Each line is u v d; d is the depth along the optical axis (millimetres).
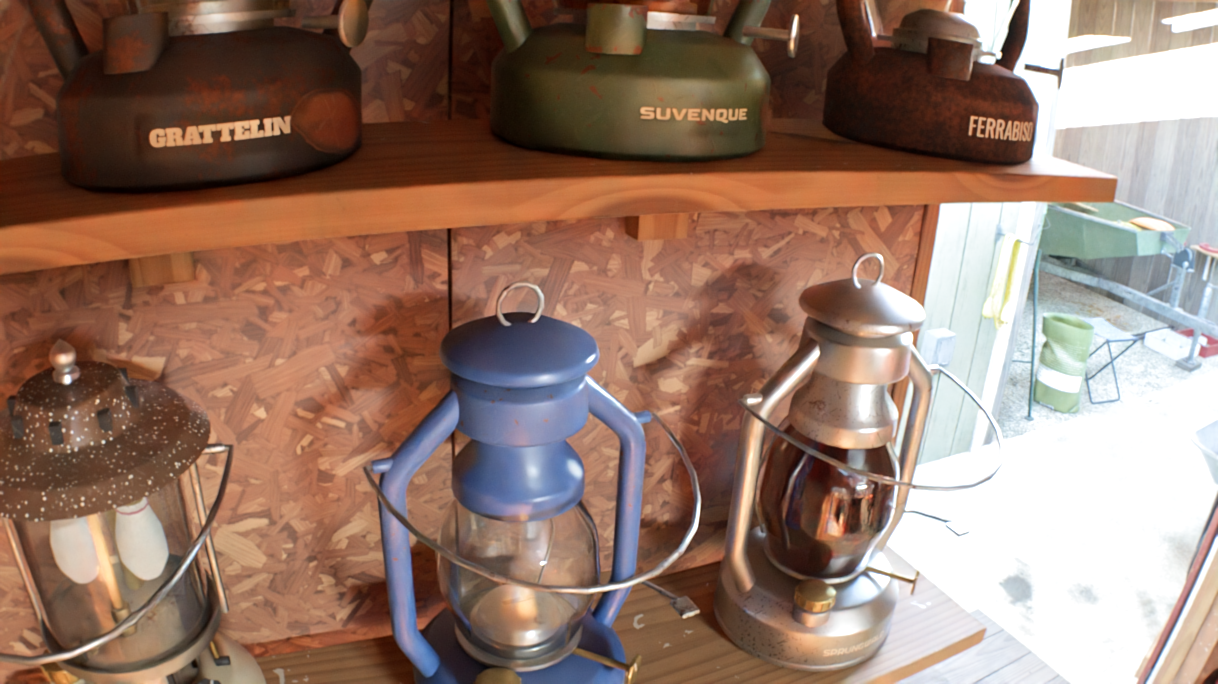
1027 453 3795
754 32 409
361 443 589
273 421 555
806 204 408
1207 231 5319
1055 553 3016
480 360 445
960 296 3377
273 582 599
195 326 509
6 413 385
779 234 673
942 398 3567
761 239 667
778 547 650
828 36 623
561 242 597
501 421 453
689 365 684
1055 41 3087
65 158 312
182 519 550
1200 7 5015
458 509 643
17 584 508
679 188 375
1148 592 2738
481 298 587
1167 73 5414
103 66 294
